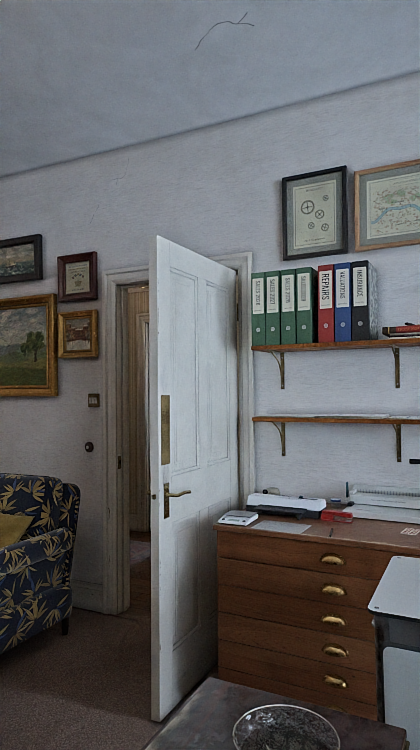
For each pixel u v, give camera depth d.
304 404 2.901
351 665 2.107
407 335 2.459
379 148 2.751
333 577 2.141
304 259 2.913
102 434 3.491
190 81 2.728
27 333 3.764
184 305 2.559
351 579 2.110
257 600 2.280
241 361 3.046
